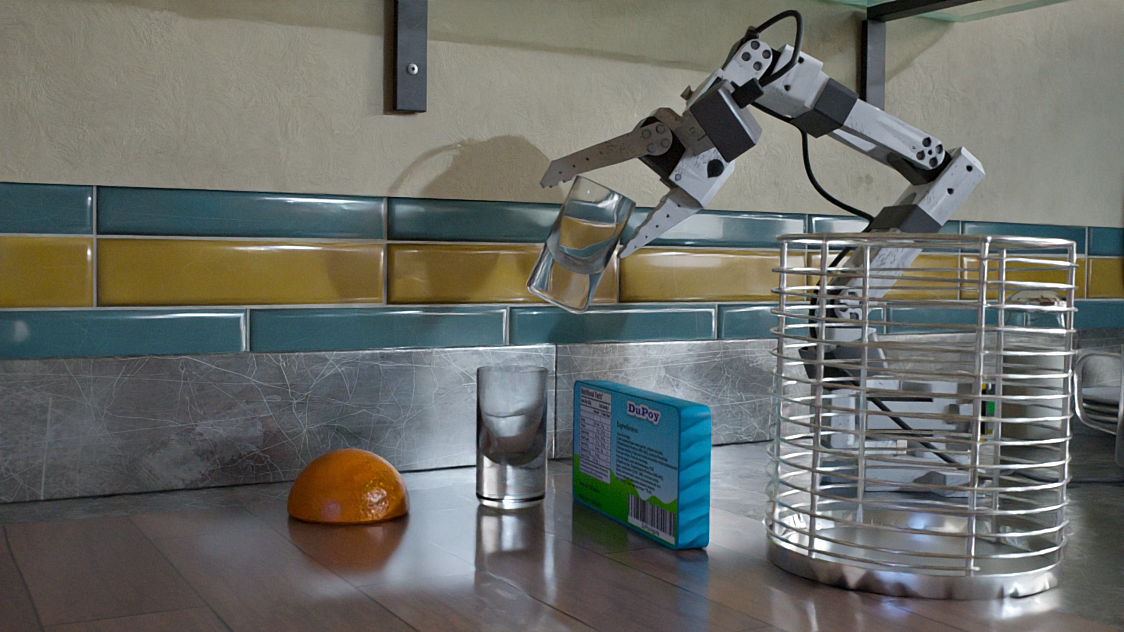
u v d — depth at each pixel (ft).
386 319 2.803
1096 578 1.886
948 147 3.740
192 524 2.186
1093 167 4.116
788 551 1.904
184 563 1.906
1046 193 3.991
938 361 2.206
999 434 2.122
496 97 2.926
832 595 1.771
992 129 3.842
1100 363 4.094
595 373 3.042
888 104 3.600
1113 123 4.165
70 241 2.442
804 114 2.615
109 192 2.477
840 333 2.569
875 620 1.646
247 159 2.621
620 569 1.912
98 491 2.438
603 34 3.076
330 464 2.251
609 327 3.121
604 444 2.320
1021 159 3.920
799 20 2.375
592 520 2.274
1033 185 3.956
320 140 2.704
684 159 2.560
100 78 2.457
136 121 2.498
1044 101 3.969
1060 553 1.886
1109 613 1.693
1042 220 3.986
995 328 1.737
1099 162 4.132
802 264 3.452
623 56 3.109
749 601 1.736
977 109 3.802
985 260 1.738
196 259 2.575
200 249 2.578
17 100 2.377
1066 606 1.728
